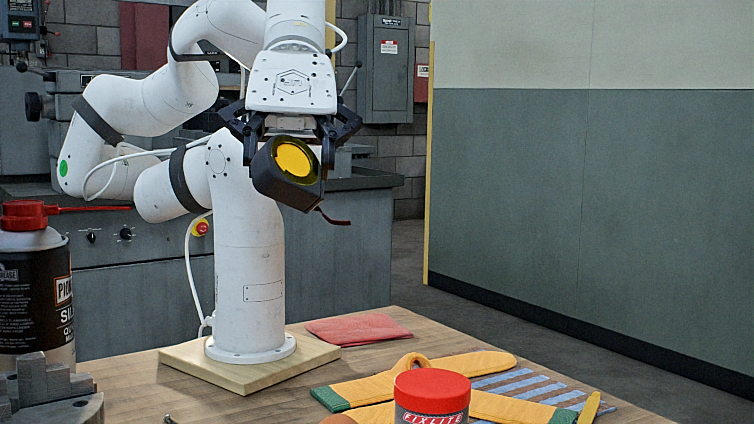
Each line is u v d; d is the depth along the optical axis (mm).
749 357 2873
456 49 4177
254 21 927
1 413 619
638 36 3181
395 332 1129
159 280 2241
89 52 5142
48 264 828
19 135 2445
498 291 4038
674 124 3069
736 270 2891
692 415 2737
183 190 1003
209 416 842
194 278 2305
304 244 2517
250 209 940
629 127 3254
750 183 2818
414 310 4018
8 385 734
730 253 2906
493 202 4018
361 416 830
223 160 926
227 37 920
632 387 2994
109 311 2167
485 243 4096
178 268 2270
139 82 1087
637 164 3233
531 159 3759
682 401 2864
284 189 734
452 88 4250
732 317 2919
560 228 3631
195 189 1001
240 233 945
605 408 874
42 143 2489
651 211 3192
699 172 2991
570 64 3503
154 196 1049
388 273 2743
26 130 2455
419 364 943
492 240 4047
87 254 2122
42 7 4933
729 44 2846
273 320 981
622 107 3276
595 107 3399
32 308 822
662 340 3195
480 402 865
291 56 839
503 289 4003
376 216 2674
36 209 837
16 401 703
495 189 3997
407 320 1216
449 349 1079
